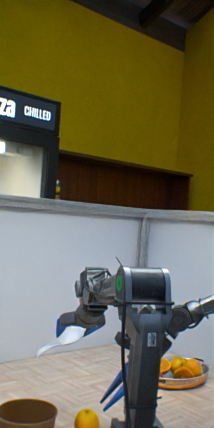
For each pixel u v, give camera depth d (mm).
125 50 3108
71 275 1911
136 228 2155
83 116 2898
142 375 747
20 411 1195
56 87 2760
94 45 2936
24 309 1768
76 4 2836
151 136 3299
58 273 1867
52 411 1171
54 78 2749
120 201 3081
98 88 2969
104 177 2983
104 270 1117
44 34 2696
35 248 1790
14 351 1746
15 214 1726
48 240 1829
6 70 2546
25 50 2618
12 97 1855
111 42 3027
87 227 1959
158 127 3343
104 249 2027
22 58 2608
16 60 2584
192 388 1588
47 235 1825
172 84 3422
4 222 1697
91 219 1972
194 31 3435
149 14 3110
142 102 3229
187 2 3269
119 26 3067
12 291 1730
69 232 1896
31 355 1797
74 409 1343
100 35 2965
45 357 1809
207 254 1906
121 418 1306
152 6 3095
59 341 1269
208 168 3250
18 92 1873
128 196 3127
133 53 3157
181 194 3290
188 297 1965
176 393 1529
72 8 2818
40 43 2680
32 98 1916
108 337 2061
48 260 1832
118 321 2099
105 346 2025
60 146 2793
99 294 947
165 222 2088
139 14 3180
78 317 1139
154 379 753
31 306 1788
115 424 765
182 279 1995
